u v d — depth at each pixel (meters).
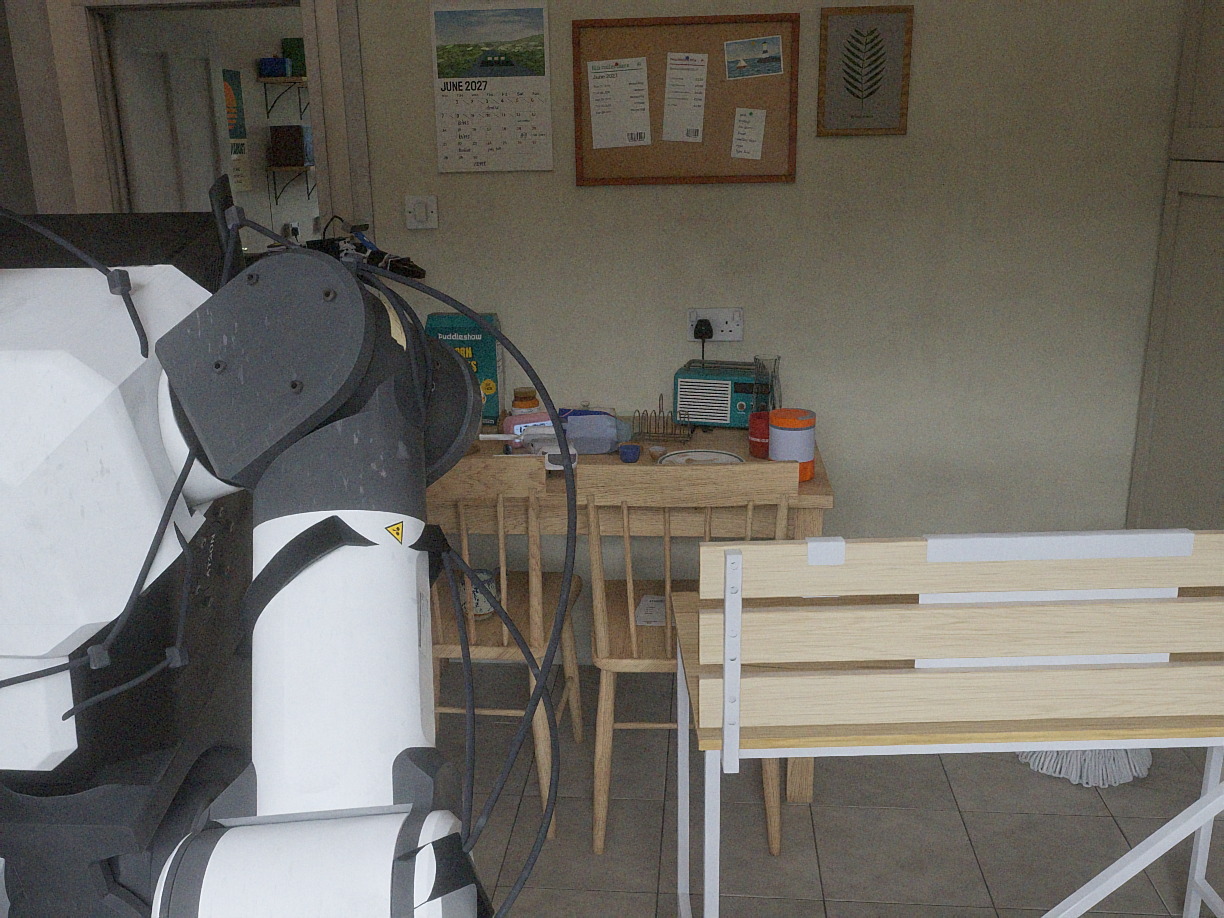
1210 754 2.022
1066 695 1.448
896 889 2.284
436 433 0.648
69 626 0.582
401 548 0.566
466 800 0.505
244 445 0.556
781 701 1.444
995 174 2.811
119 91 4.484
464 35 2.830
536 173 2.915
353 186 2.958
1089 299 2.875
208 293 0.673
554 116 2.871
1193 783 2.630
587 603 3.245
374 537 0.557
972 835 2.454
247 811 0.533
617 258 2.957
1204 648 1.432
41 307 0.611
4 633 0.588
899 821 2.509
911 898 2.256
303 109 6.809
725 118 2.825
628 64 2.810
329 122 4.321
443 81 2.865
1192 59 2.588
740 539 3.146
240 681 0.874
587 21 2.786
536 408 2.907
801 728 1.486
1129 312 2.875
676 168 2.871
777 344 2.982
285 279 0.572
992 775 2.680
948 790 2.623
